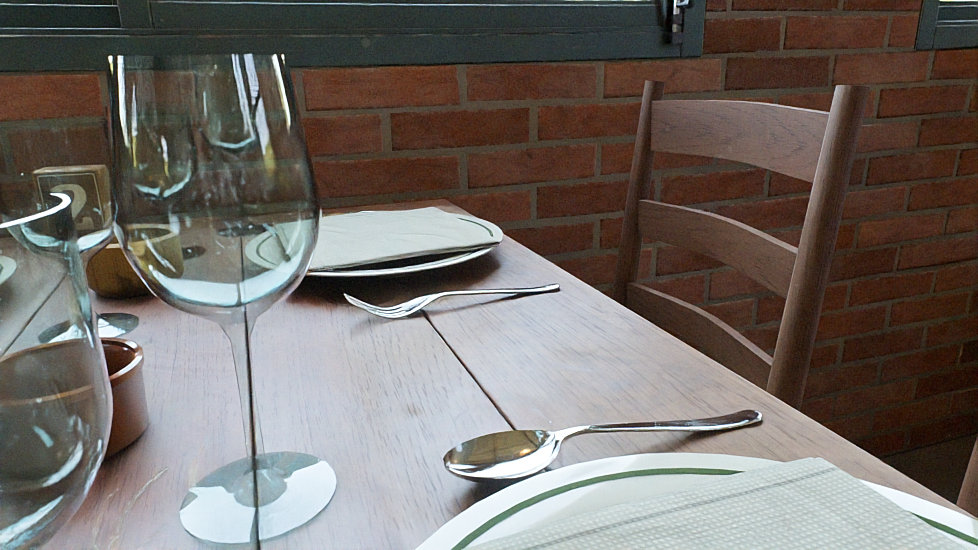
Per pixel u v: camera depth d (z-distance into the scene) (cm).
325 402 42.1
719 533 25.2
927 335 160.3
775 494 27.4
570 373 45.0
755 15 121.8
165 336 53.1
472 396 42.3
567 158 116.4
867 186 141.7
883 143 139.7
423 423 39.3
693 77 120.5
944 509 27.2
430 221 76.1
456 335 51.8
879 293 151.0
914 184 146.1
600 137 117.8
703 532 25.3
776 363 70.0
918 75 138.0
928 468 161.8
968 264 158.6
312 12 97.3
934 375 164.9
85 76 89.7
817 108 131.6
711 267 133.4
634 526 25.8
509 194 114.6
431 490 33.1
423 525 30.6
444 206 99.6
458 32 104.7
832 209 64.8
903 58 135.5
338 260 62.5
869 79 134.0
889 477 33.4
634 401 41.2
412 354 48.7
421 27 103.0
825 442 36.4
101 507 32.6
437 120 106.9
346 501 32.5
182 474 35.0
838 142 63.5
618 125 118.2
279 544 29.7
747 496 27.3
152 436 38.7
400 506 32.0
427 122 106.5
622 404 40.8
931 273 155.0
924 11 133.9
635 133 119.8
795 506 26.6
